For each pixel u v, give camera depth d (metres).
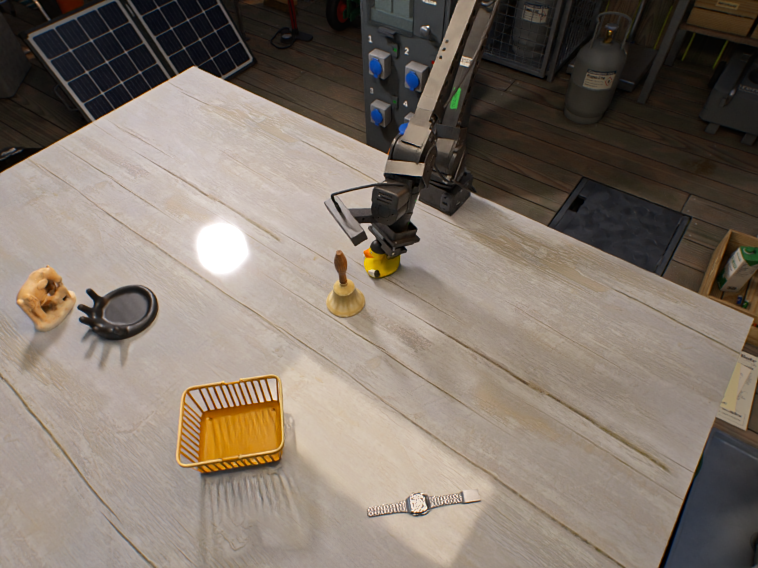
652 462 0.887
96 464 0.911
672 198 2.432
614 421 0.933
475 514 0.842
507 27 3.285
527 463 0.891
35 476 0.902
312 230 1.248
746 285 2.098
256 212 1.292
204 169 1.401
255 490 0.875
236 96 1.615
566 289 1.118
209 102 1.598
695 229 2.308
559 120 2.833
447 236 1.224
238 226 1.264
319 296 1.124
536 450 0.904
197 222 1.276
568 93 2.762
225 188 1.351
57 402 0.987
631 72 2.959
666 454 0.894
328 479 0.883
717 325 1.052
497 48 3.209
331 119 2.900
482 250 1.194
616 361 1.007
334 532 0.831
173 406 0.974
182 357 1.039
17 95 3.126
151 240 1.242
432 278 1.147
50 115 2.990
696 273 2.155
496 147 2.705
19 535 0.844
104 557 0.820
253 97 1.609
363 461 0.900
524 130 2.787
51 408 0.979
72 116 2.979
